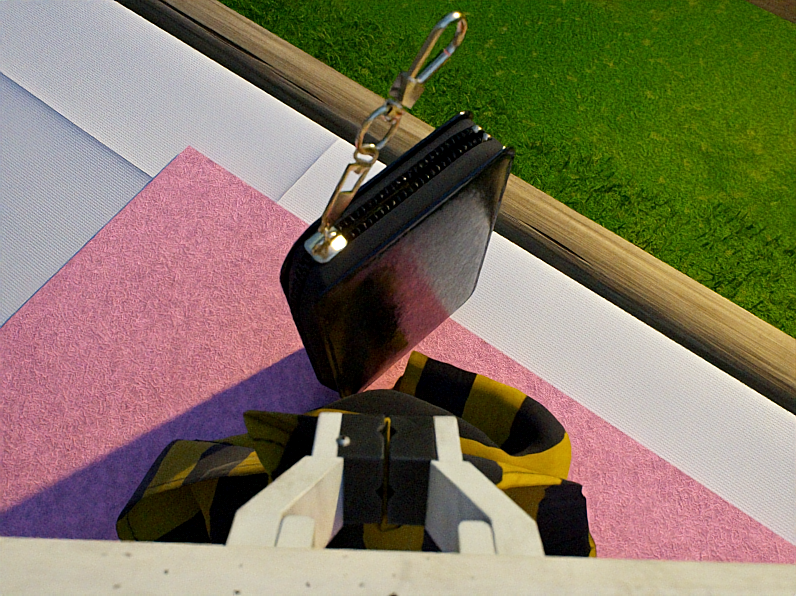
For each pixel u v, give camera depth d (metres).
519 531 0.106
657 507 0.251
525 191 0.762
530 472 0.177
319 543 0.124
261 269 0.294
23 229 0.308
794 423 0.267
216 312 0.286
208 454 0.219
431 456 0.125
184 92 0.340
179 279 0.292
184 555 0.090
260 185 0.317
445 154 0.189
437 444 0.128
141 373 0.275
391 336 0.227
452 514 0.119
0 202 0.315
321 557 0.091
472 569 0.089
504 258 0.299
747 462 0.261
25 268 0.300
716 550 0.244
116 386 0.273
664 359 0.279
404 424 0.134
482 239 0.224
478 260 0.242
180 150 0.325
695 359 0.279
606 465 0.257
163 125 0.332
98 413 0.268
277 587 0.085
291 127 0.330
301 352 0.278
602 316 0.287
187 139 0.328
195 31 0.883
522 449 0.240
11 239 0.306
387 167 0.177
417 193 0.171
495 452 0.229
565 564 0.091
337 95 0.826
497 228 0.779
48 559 0.088
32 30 0.359
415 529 0.209
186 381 0.273
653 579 0.088
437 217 0.176
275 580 0.086
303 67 0.841
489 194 0.192
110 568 0.087
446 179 0.174
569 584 0.087
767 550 0.244
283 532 0.104
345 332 0.191
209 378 0.274
